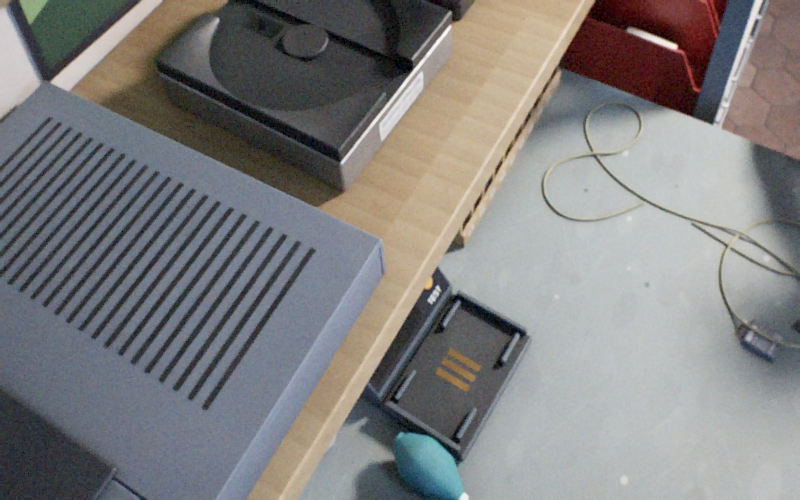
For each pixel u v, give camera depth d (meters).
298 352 0.360
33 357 0.366
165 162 0.432
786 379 0.887
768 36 2.549
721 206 1.035
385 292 0.409
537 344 0.934
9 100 0.476
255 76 0.466
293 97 0.454
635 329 0.937
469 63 0.505
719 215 1.026
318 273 0.384
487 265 1.002
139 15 0.552
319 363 0.374
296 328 0.367
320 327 0.367
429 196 0.444
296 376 0.354
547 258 1.003
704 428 0.861
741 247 0.995
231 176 0.423
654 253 0.998
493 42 0.515
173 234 0.403
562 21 0.524
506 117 0.476
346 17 0.493
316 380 0.378
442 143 0.467
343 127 0.431
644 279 0.977
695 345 0.920
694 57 1.328
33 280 0.391
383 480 0.850
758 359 0.904
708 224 1.018
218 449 0.335
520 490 0.834
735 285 0.964
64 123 0.455
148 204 0.415
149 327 0.372
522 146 1.109
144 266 0.392
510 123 0.474
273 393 0.349
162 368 0.359
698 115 1.186
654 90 1.259
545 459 0.852
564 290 0.974
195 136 0.481
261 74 0.467
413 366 0.906
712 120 1.178
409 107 0.481
